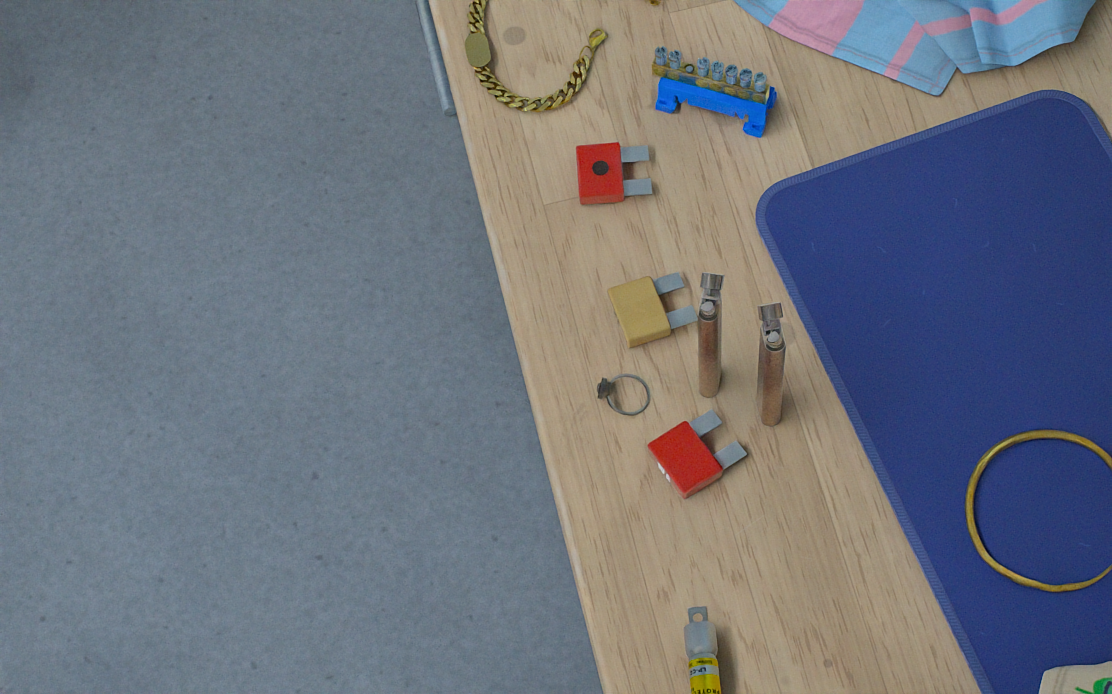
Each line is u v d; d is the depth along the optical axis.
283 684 1.767
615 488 0.857
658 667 0.820
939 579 0.825
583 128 0.942
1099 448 0.843
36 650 1.797
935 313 0.881
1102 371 0.863
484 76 0.954
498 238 0.918
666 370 0.881
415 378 1.896
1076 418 0.854
